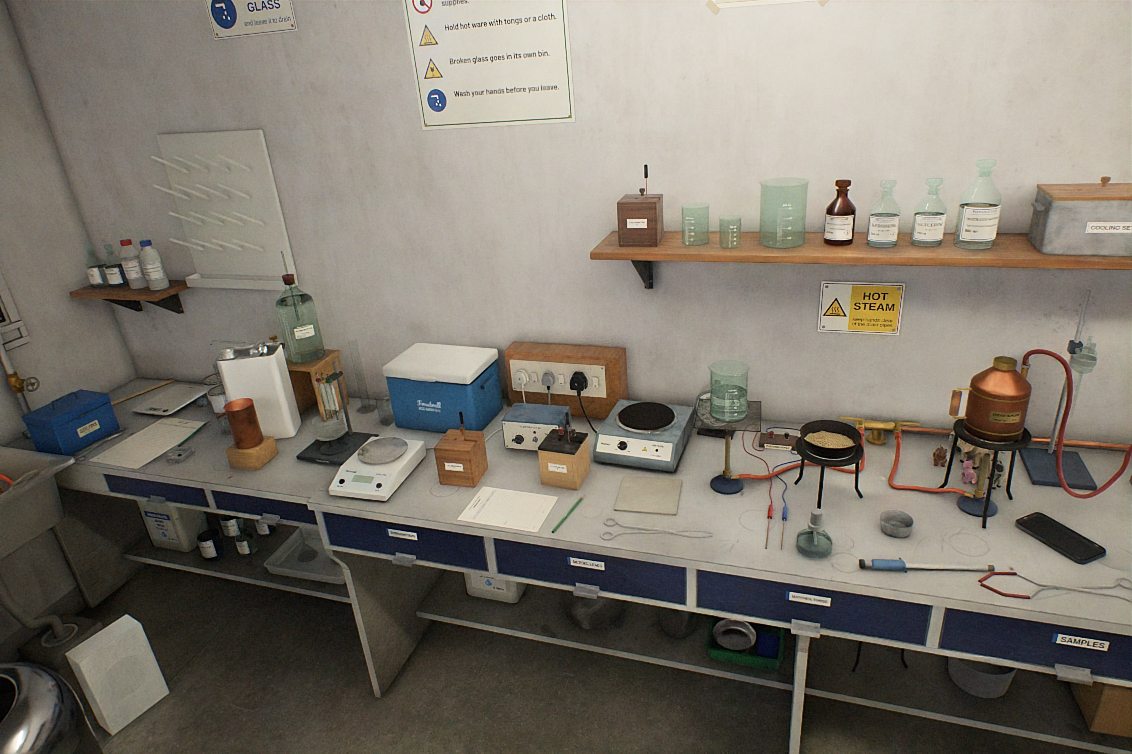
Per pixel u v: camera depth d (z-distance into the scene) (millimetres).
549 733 2092
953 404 1553
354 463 1934
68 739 1316
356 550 1923
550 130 1946
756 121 1774
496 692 2239
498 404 2236
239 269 2476
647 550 1598
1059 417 1759
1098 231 1481
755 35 1697
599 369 2051
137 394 2711
